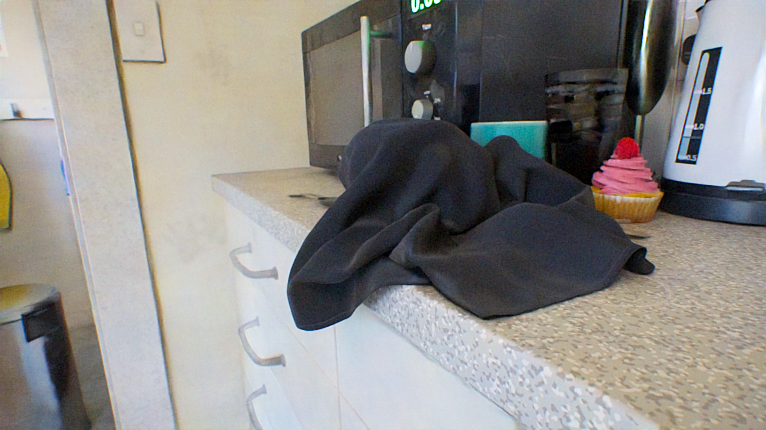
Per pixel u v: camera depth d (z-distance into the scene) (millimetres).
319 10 993
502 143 401
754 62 377
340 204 333
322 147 840
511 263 274
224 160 949
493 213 380
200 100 902
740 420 142
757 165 381
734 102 390
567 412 171
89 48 779
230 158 954
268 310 712
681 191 437
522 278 265
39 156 2038
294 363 612
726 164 397
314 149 877
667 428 140
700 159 416
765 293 241
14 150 1988
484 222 354
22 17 1918
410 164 351
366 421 407
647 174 399
